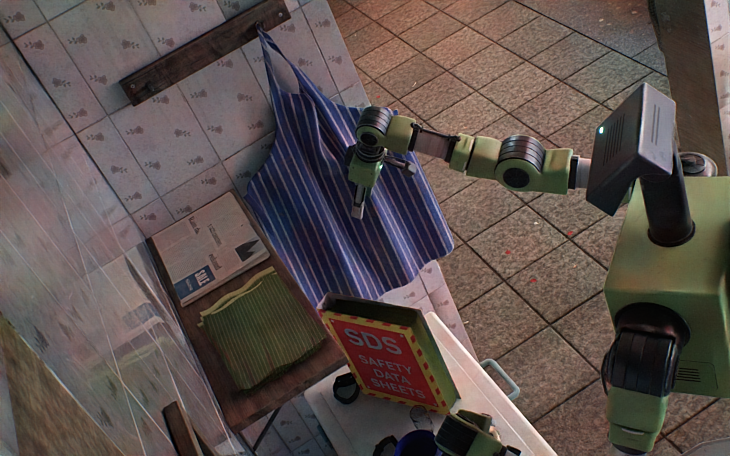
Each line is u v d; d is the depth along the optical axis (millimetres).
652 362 1445
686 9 2500
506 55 4567
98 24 1777
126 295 1228
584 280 3248
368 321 1969
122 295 1194
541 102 4158
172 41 1855
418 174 2205
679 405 2736
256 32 1902
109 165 1920
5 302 639
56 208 1087
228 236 1835
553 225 3522
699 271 1483
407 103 4556
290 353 1513
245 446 1547
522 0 4926
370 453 2092
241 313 1634
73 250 1031
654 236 1560
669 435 2674
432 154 1868
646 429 1491
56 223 1027
